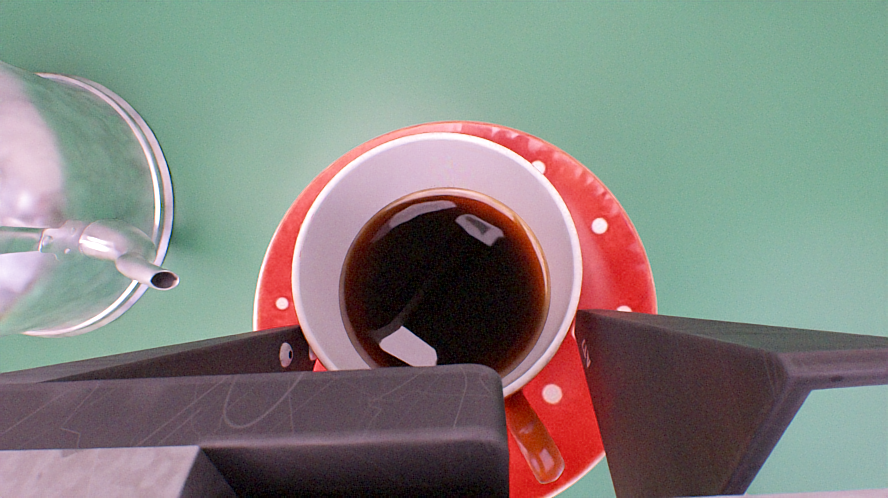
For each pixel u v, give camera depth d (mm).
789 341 54
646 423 85
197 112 347
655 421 80
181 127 348
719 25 328
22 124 257
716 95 329
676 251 333
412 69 339
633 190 334
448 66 338
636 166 333
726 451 57
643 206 334
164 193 344
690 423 66
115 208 305
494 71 336
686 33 329
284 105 344
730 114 329
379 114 341
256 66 344
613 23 331
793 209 328
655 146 332
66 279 285
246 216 348
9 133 252
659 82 331
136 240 290
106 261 292
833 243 328
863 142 325
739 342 55
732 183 330
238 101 346
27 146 256
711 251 332
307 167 345
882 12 322
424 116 339
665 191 332
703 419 62
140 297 353
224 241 349
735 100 328
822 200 327
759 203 330
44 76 340
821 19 324
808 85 326
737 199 330
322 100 343
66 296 295
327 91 342
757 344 52
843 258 328
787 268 330
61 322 327
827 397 331
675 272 334
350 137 342
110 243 285
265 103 345
